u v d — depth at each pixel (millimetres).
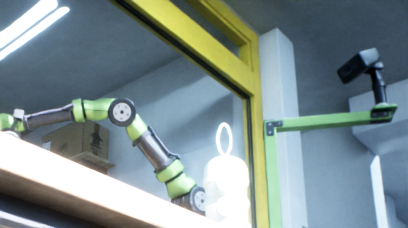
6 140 523
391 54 3021
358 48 2984
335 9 2690
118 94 3714
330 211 3679
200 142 3040
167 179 1351
